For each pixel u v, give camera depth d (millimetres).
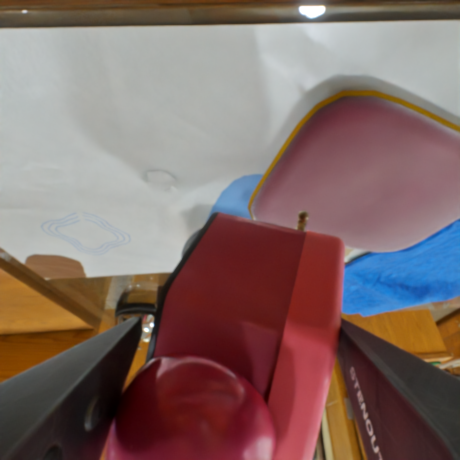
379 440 64
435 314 3969
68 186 234
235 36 153
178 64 163
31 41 148
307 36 156
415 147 197
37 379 59
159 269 363
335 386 1593
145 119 189
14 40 148
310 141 186
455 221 301
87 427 61
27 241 293
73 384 57
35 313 456
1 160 208
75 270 350
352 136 184
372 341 79
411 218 267
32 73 161
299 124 186
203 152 215
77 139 198
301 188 222
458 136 197
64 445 53
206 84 173
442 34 160
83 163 216
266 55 162
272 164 212
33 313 456
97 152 208
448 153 203
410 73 177
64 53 154
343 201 245
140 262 345
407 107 180
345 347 85
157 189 240
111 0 151
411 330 1797
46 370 62
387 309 556
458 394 56
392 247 310
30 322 488
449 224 290
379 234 287
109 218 272
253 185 248
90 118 186
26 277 378
